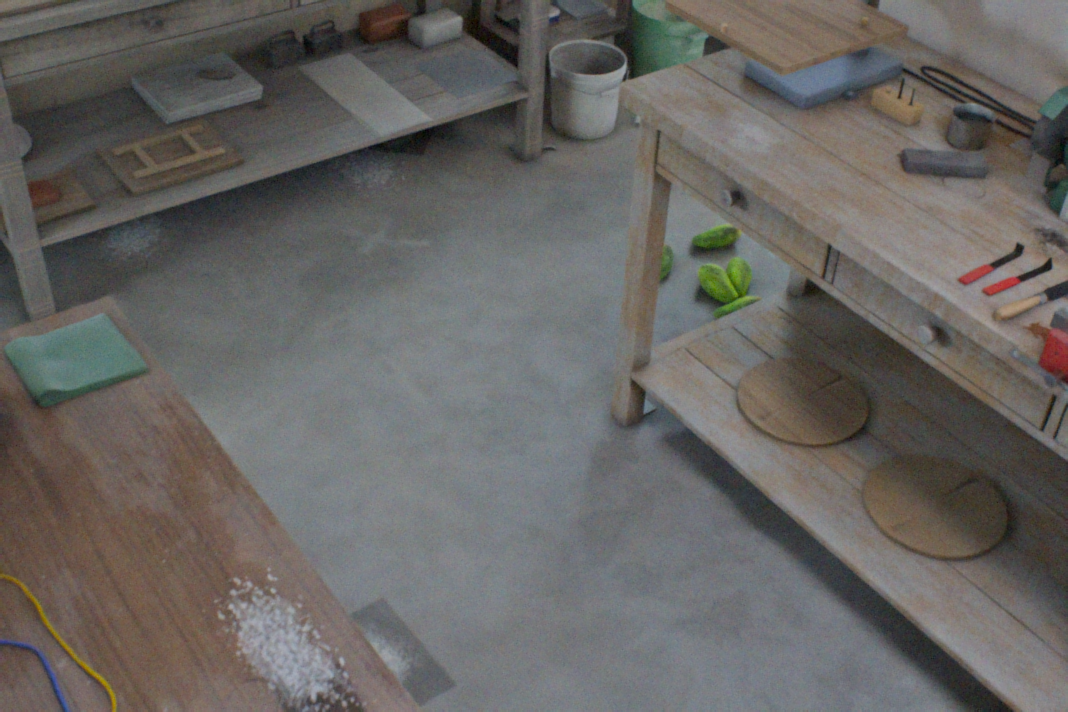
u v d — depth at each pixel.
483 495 3.079
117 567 1.823
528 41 3.995
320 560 2.905
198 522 1.894
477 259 3.814
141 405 2.082
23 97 3.891
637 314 3.065
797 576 2.922
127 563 1.829
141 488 1.942
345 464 3.141
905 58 2.904
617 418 3.290
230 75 4.001
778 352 3.244
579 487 3.111
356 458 3.158
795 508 2.832
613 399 3.276
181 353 3.437
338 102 3.981
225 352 3.446
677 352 3.229
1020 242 2.355
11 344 2.166
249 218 3.933
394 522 3.002
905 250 2.321
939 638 2.574
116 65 4.010
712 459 3.203
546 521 3.022
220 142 3.745
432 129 4.382
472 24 4.652
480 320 3.593
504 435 3.241
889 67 2.803
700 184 2.717
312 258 3.787
